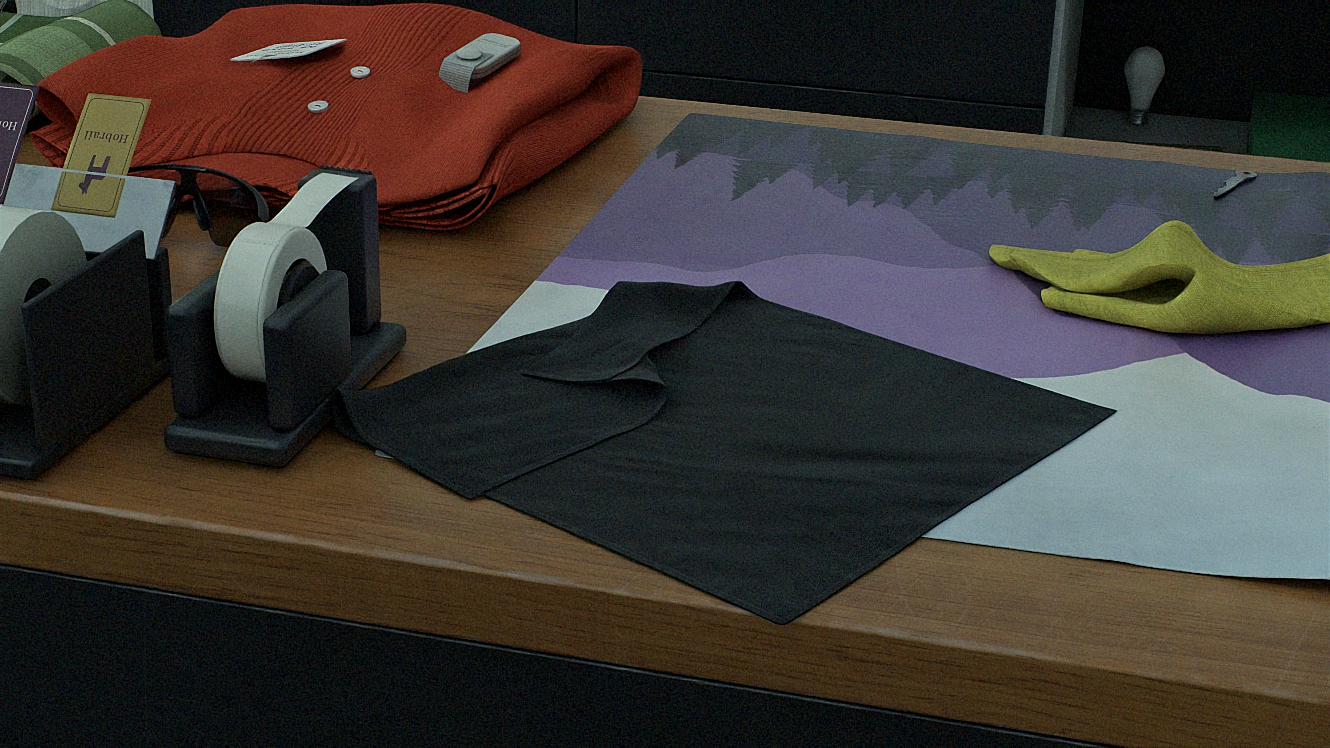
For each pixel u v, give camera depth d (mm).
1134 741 727
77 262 877
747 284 1049
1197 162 1265
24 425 853
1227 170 1248
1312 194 1194
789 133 1298
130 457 851
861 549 789
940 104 2474
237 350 848
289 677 816
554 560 778
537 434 873
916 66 2464
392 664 800
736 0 2491
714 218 1144
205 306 846
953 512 818
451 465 844
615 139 1280
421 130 1176
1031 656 725
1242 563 784
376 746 818
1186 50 2827
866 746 757
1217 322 986
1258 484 846
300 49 1263
